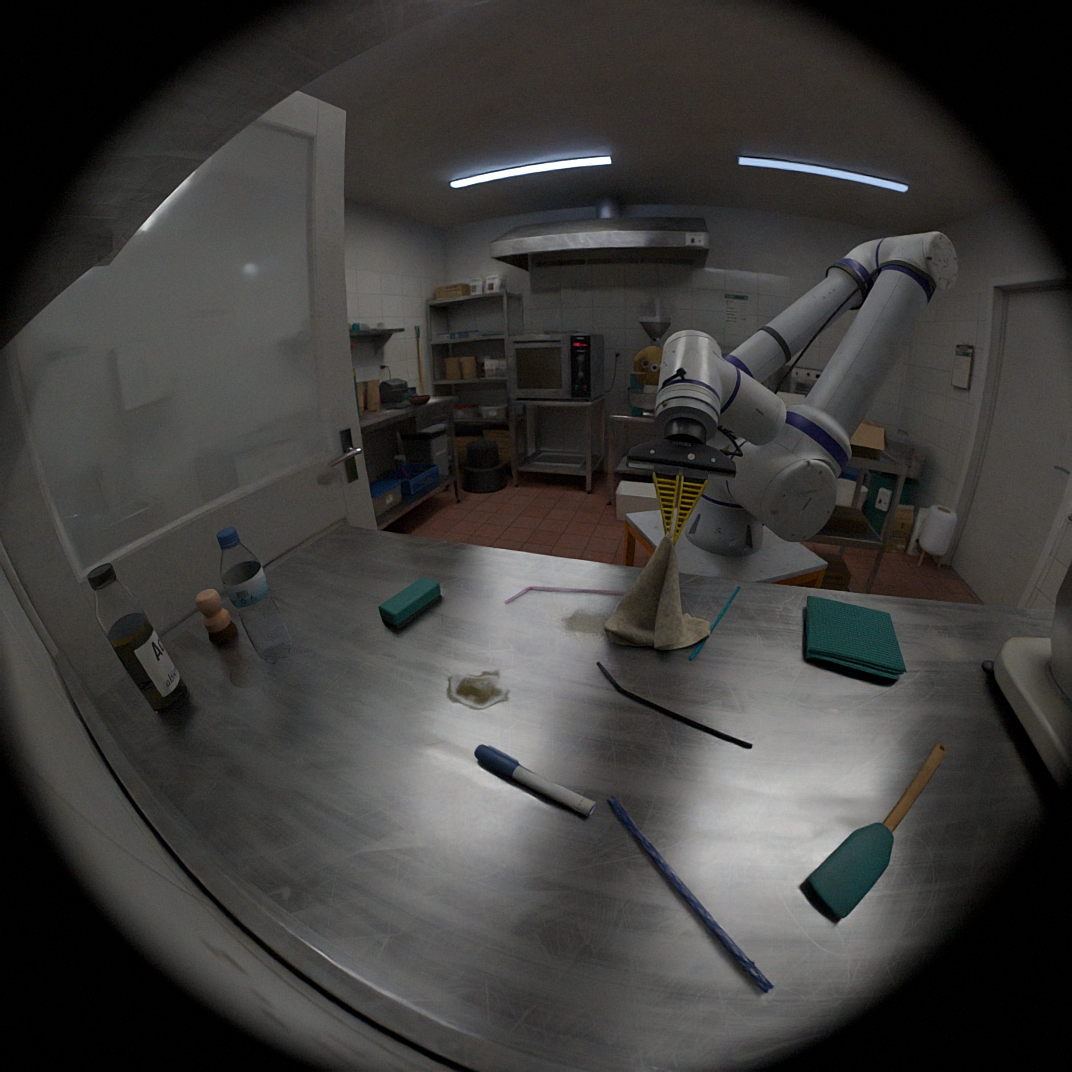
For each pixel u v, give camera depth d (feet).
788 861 0.799
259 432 2.561
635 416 9.665
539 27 2.569
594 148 6.082
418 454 11.494
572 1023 0.489
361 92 3.455
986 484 5.647
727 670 1.579
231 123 0.536
